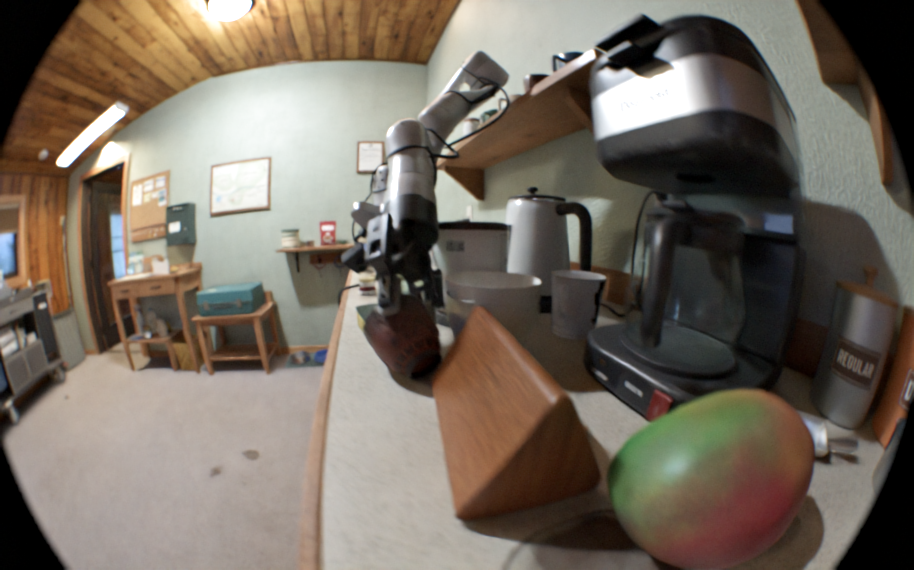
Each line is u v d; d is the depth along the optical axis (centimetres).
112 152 117.9
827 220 12.8
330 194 214.6
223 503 73.1
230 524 64.6
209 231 185.6
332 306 235.4
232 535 60.1
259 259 206.7
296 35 135.6
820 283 15.4
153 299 174.1
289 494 89.8
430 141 44.3
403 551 10.1
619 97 18.2
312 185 208.0
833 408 7.6
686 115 12.6
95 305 147.8
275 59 159.5
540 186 84.1
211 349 200.0
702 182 19.5
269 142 186.7
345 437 18.7
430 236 35.0
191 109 149.0
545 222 49.1
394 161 39.1
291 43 144.0
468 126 98.4
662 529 6.1
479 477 12.1
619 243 57.1
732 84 8.6
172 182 160.8
